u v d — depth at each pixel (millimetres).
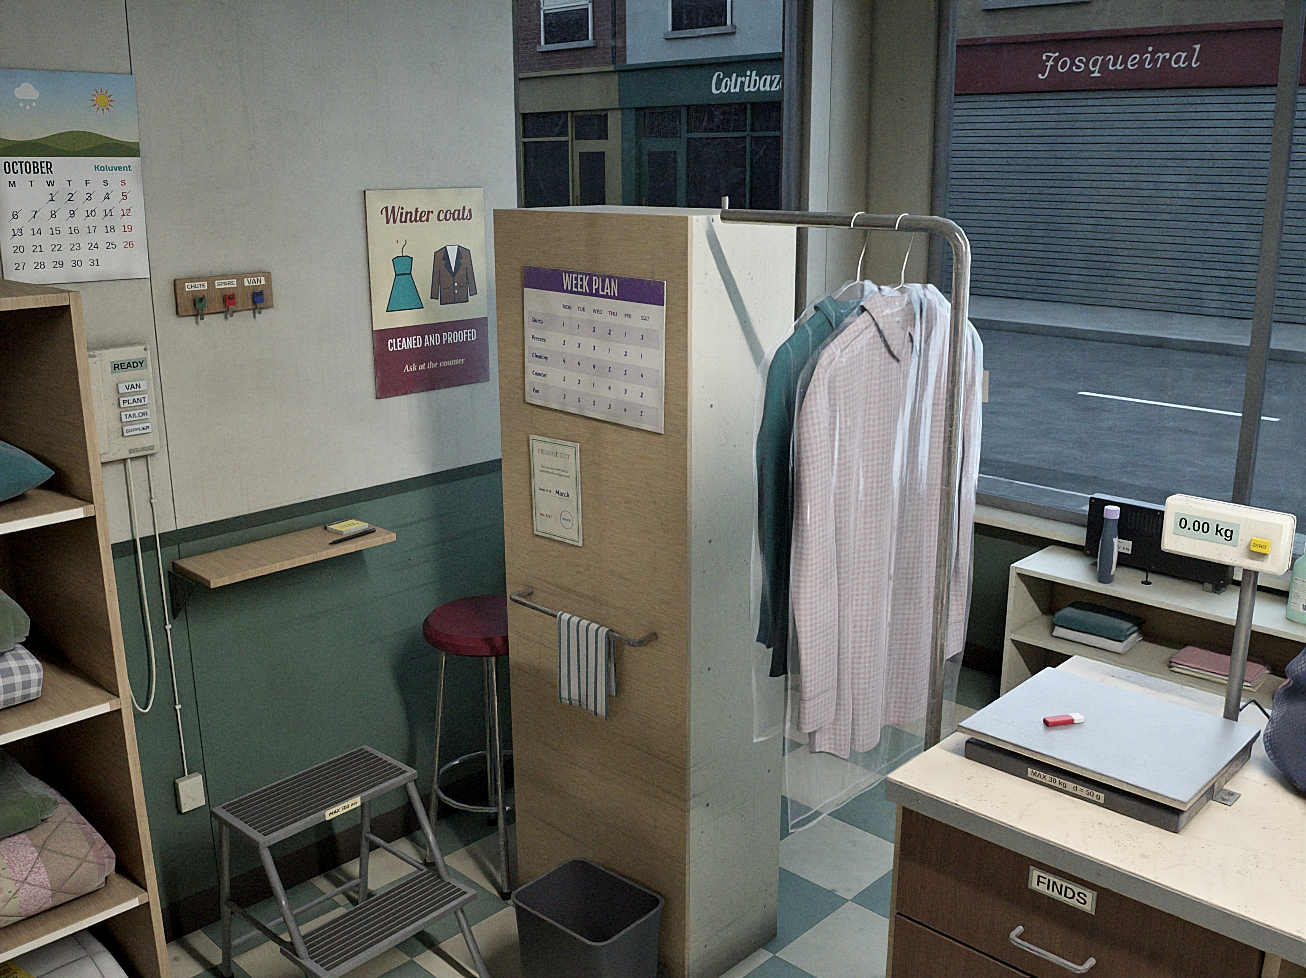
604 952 2417
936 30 4105
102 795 2298
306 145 2770
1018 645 3995
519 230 2576
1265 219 3496
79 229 2429
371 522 3089
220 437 2746
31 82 2310
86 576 2122
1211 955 1510
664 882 2649
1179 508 1860
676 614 2461
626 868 2734
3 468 1968
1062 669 2191
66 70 2358
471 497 3314
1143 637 3847
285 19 2675
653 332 2350
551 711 2818
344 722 3137
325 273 2867
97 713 2094
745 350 2426
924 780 1798
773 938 2900
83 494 2055
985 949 1758
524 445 2701
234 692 2886
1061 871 1644
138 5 2436
